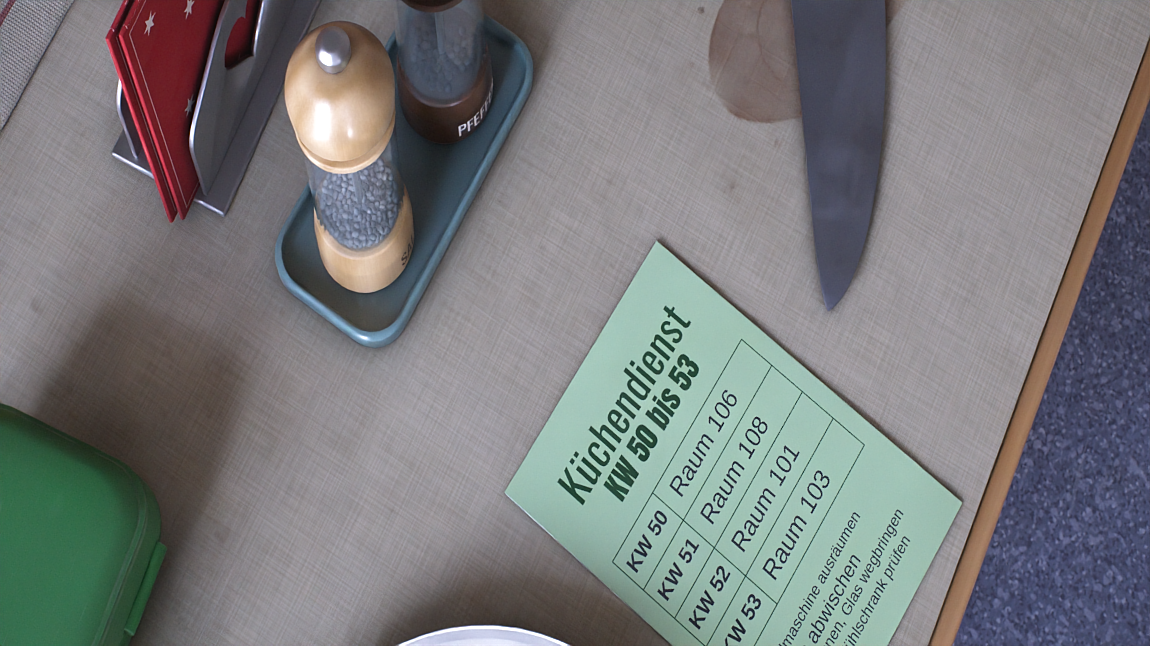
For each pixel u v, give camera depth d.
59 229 1.098
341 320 1.068
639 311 1.083
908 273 1.093
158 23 0.980
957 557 1.042
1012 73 1.134
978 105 1.127
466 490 1.052
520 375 1.073
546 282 1.090
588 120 1.122
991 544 1.820
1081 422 1.858
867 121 1.118
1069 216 1.105
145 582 0.996
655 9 1.146
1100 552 1.818
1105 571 1.812
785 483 1.052
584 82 1.130
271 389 1.069
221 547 1.041
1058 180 1.112
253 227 1.100
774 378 1.071
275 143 1.116
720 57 1.135
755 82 1.131
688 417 1.064
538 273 1.092
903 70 1.134
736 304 1.087
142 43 0.969
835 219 1.098
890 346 1.079
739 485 1.052
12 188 1.106
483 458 1.057
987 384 1.073
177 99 1.033
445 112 1.082
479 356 1.076
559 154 1.115
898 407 1.068
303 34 1.135
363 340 1.067
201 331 1.080
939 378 1.074
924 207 1.106
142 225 1.100
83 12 1.142
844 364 1.076
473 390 1.070
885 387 1.072
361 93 0.941
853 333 1.082
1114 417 1.860
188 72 1.036
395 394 1.069
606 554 1.039
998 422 1.066
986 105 1.127
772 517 1.046
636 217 1.103
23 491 0.982
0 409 1.000
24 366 1.072
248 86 1.110
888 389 1.071
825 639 1.025
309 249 1.090
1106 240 1.918
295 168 1.111
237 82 1.092
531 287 1.089
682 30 1.141
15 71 1.127
